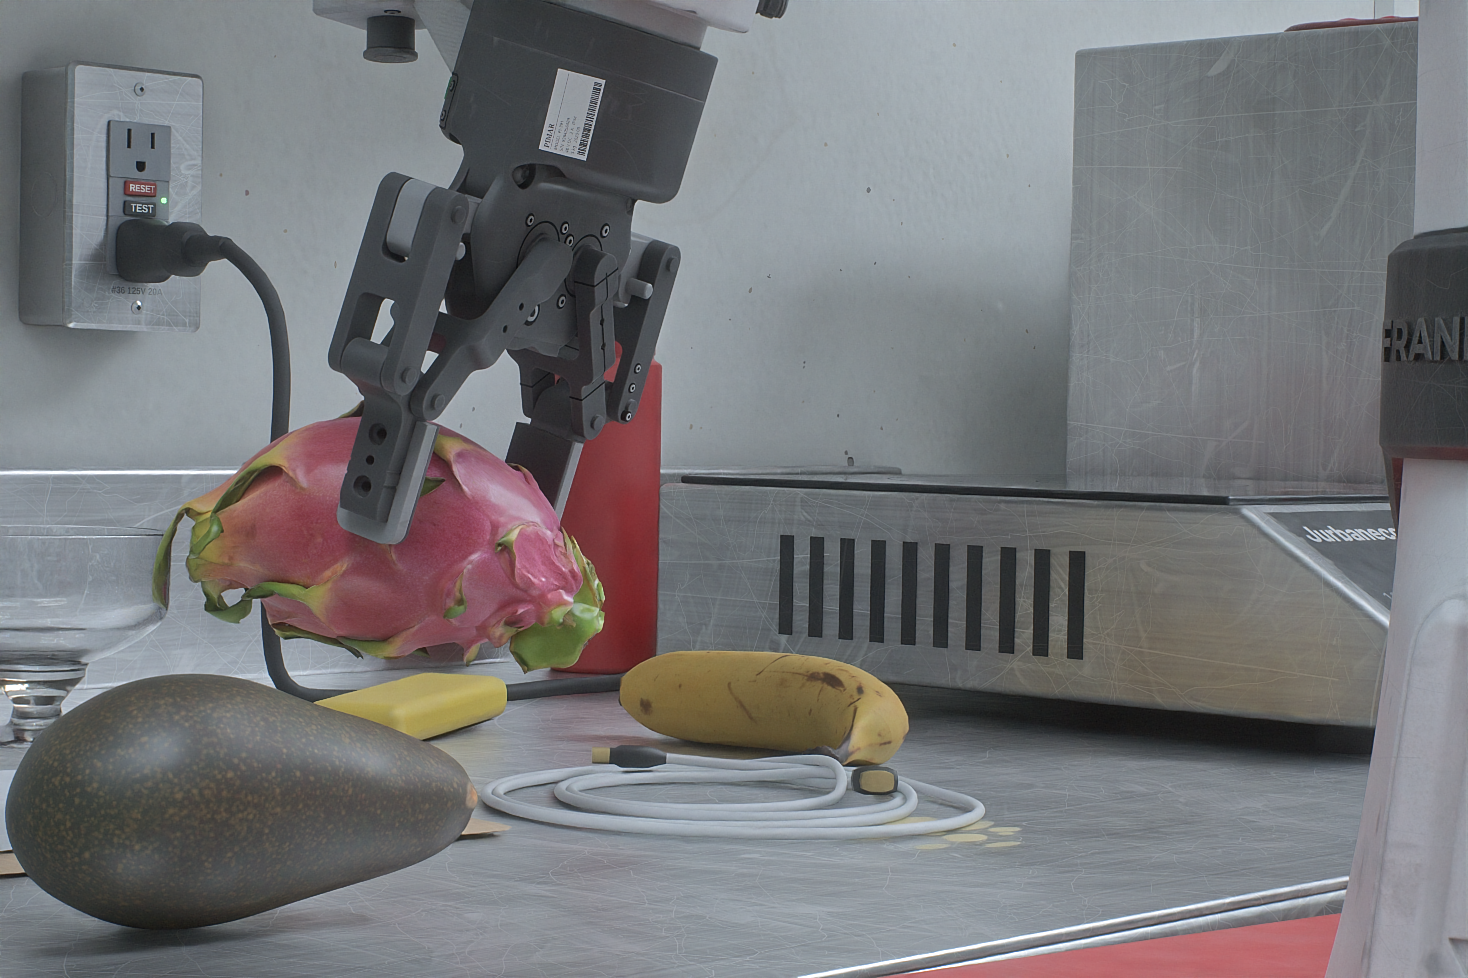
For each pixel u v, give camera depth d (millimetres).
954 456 1853
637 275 970
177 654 1408
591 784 1039
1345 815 1013
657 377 1513
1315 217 1628
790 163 1737
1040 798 1043
